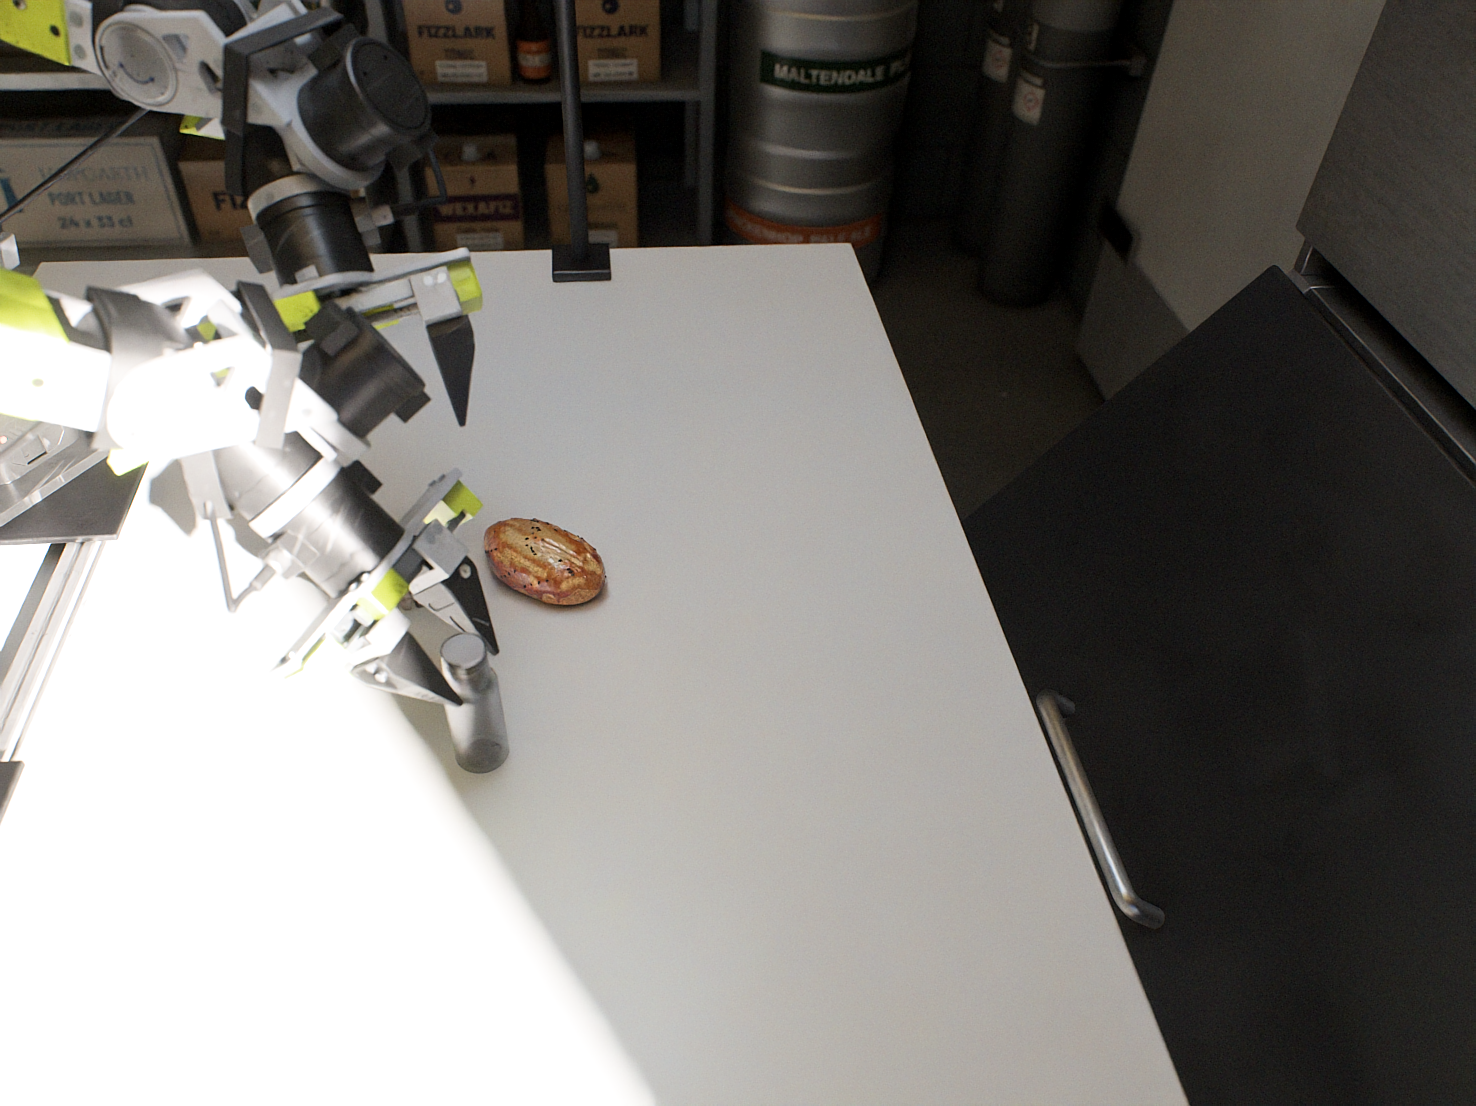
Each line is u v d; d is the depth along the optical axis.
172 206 2.449
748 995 0.621
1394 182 0.878
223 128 0.650
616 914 0.653
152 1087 0.575
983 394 2.485
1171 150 2.122
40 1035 0.592
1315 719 0.817
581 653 0.798
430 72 2.331
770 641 0.813
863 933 0.650
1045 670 1.027
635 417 1.002
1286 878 0.785
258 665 0.779
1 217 0.733
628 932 0.646
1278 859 0.795
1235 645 0.891
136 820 0.687
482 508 0.906
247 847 0.677
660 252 1.218
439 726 0.747
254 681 0.769
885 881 0.675
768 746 0.745
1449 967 0.689
